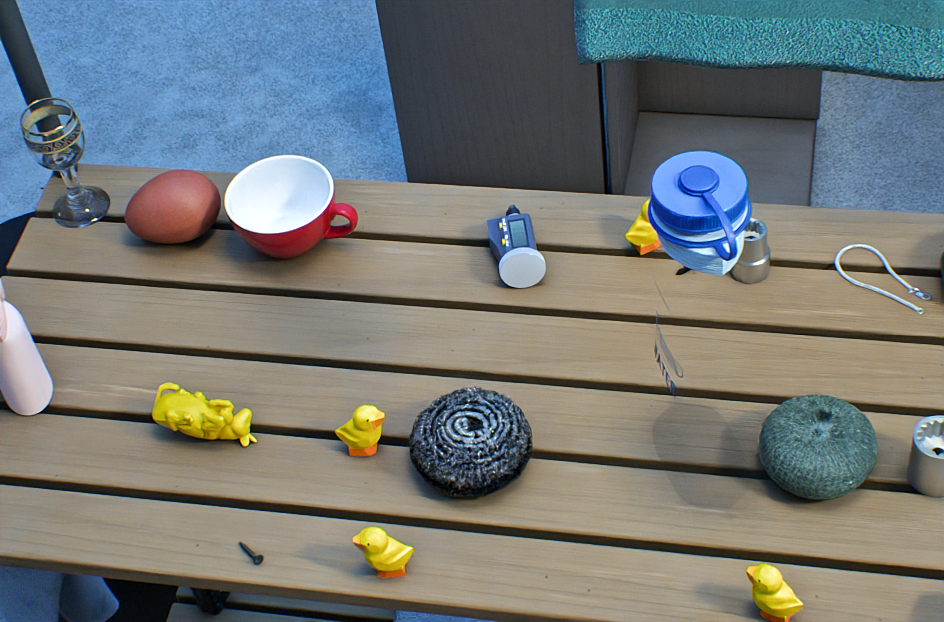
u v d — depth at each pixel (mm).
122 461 1262
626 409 1243
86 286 1386
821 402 1177
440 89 2344
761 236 1282
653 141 2520
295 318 1338
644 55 1233
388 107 2699
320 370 1300
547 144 2384
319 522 1206
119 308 1365
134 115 2753
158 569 1195
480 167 2443
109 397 1305
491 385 1272
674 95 2524
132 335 1344
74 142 1375
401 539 1189
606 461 1224
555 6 2196
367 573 1174
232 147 2676
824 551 1146
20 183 2674
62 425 1291
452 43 2277
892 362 1245
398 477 1225
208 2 2928
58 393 1313
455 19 2244
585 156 2387
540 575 1158
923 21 1157
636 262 1338
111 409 1297
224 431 1250
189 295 1367
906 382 1232
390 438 1253
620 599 1138
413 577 1168
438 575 1166
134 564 1200
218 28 2878
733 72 2470
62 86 2821
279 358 1319
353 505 1213
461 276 1348
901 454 1191
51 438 1284
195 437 1269
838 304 1287
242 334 1333
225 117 2725
